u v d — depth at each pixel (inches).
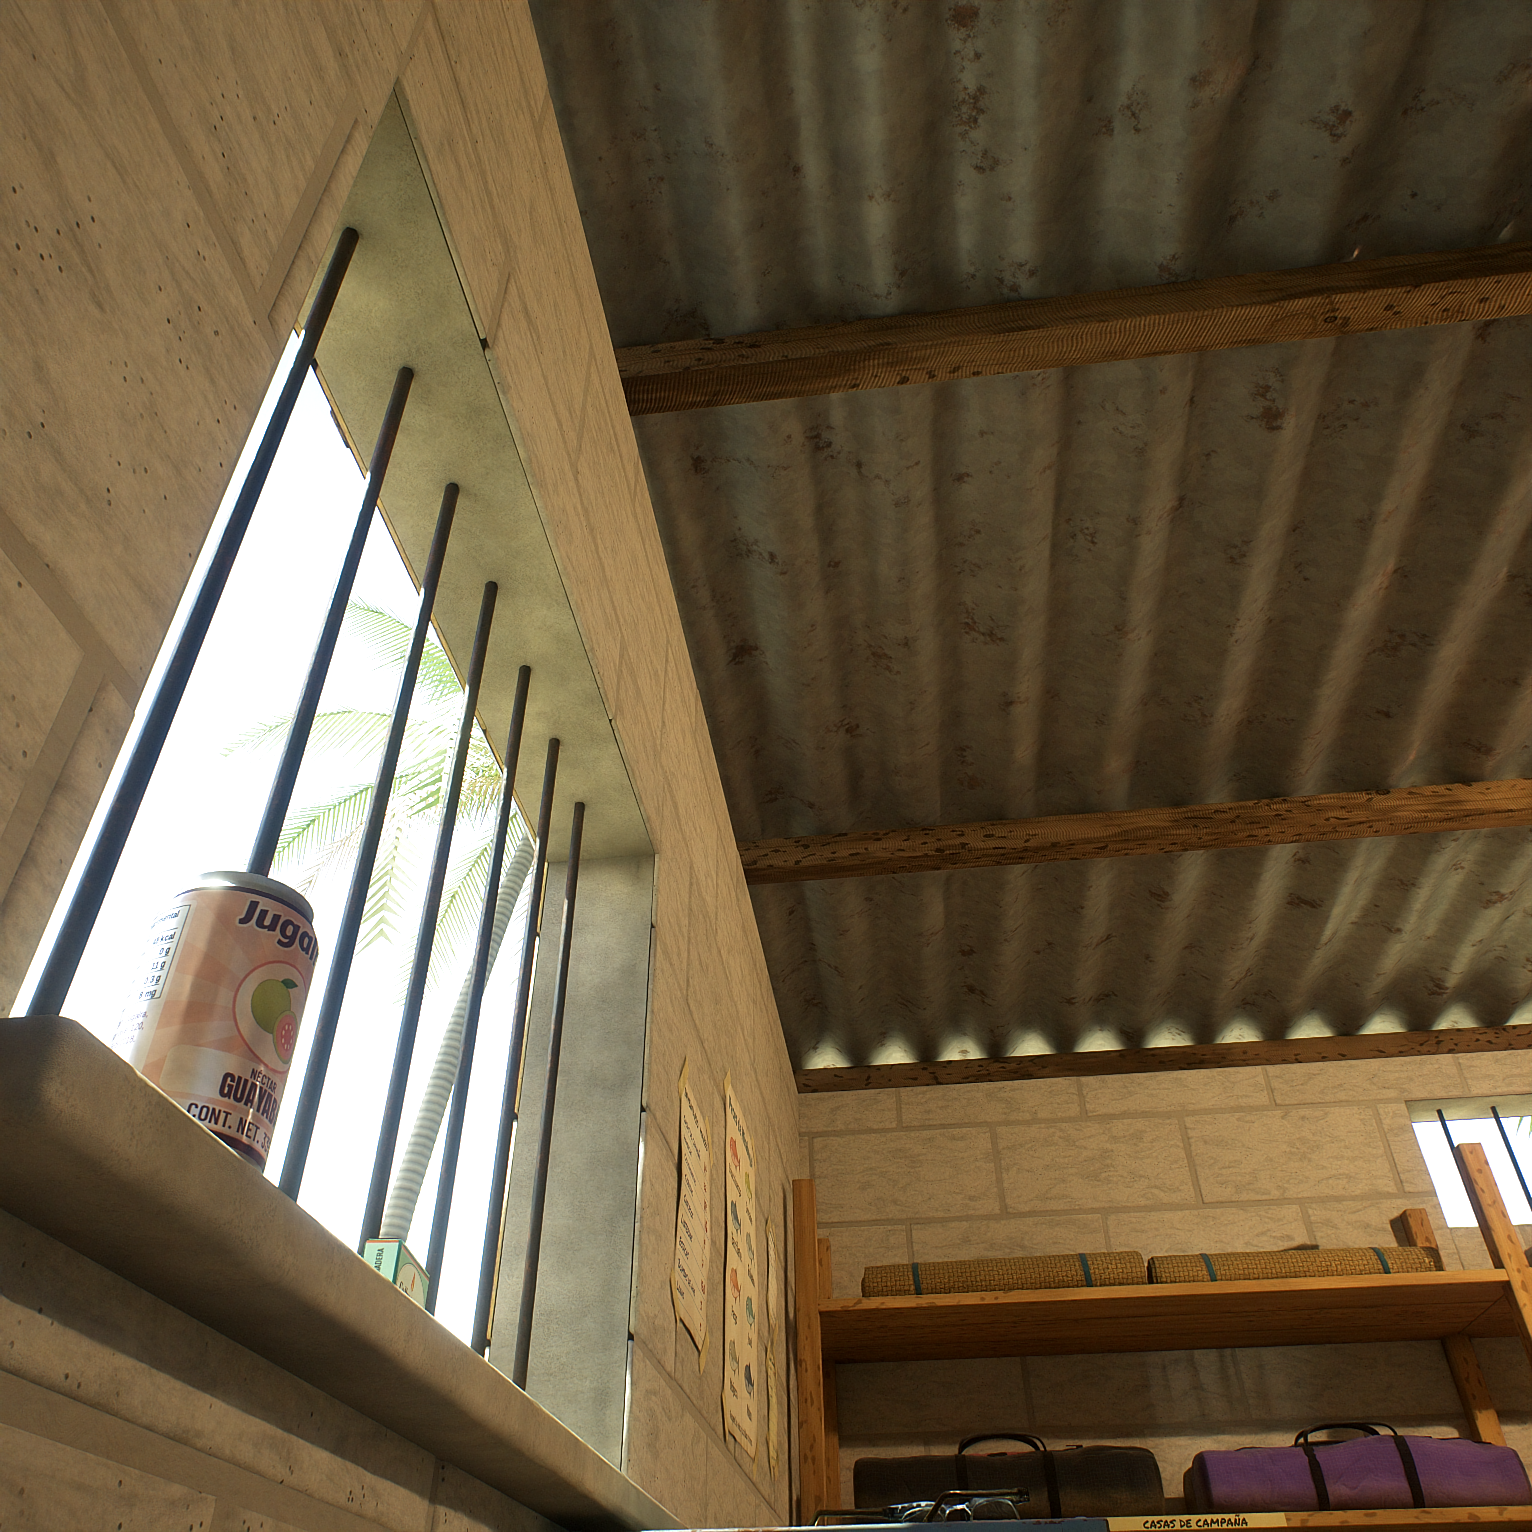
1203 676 83.26
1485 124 55.50
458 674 49.29
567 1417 44.07
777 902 105.25
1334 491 72.59
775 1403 83.53
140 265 19.07
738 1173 75.22
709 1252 62.00
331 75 27.17
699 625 79.05
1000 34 53.04
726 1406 63.78
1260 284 59.72
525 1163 50.23
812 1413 90.15
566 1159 50.11
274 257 23.78
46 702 16.02
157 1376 17.08
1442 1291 91.89
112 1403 16.10
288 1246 17.01
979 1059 125.40
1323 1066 118.66
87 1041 13.20
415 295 36.49
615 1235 47.93
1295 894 105.90
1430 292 58.41
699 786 73.81
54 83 17.30
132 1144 13.78
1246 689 85.78
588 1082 52.12
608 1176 49.44
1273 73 55.19
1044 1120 118.92
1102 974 116.22
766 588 77.43
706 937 71.18
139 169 19.27
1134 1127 117.33
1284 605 80.13
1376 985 114.88
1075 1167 115.68
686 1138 58.72
